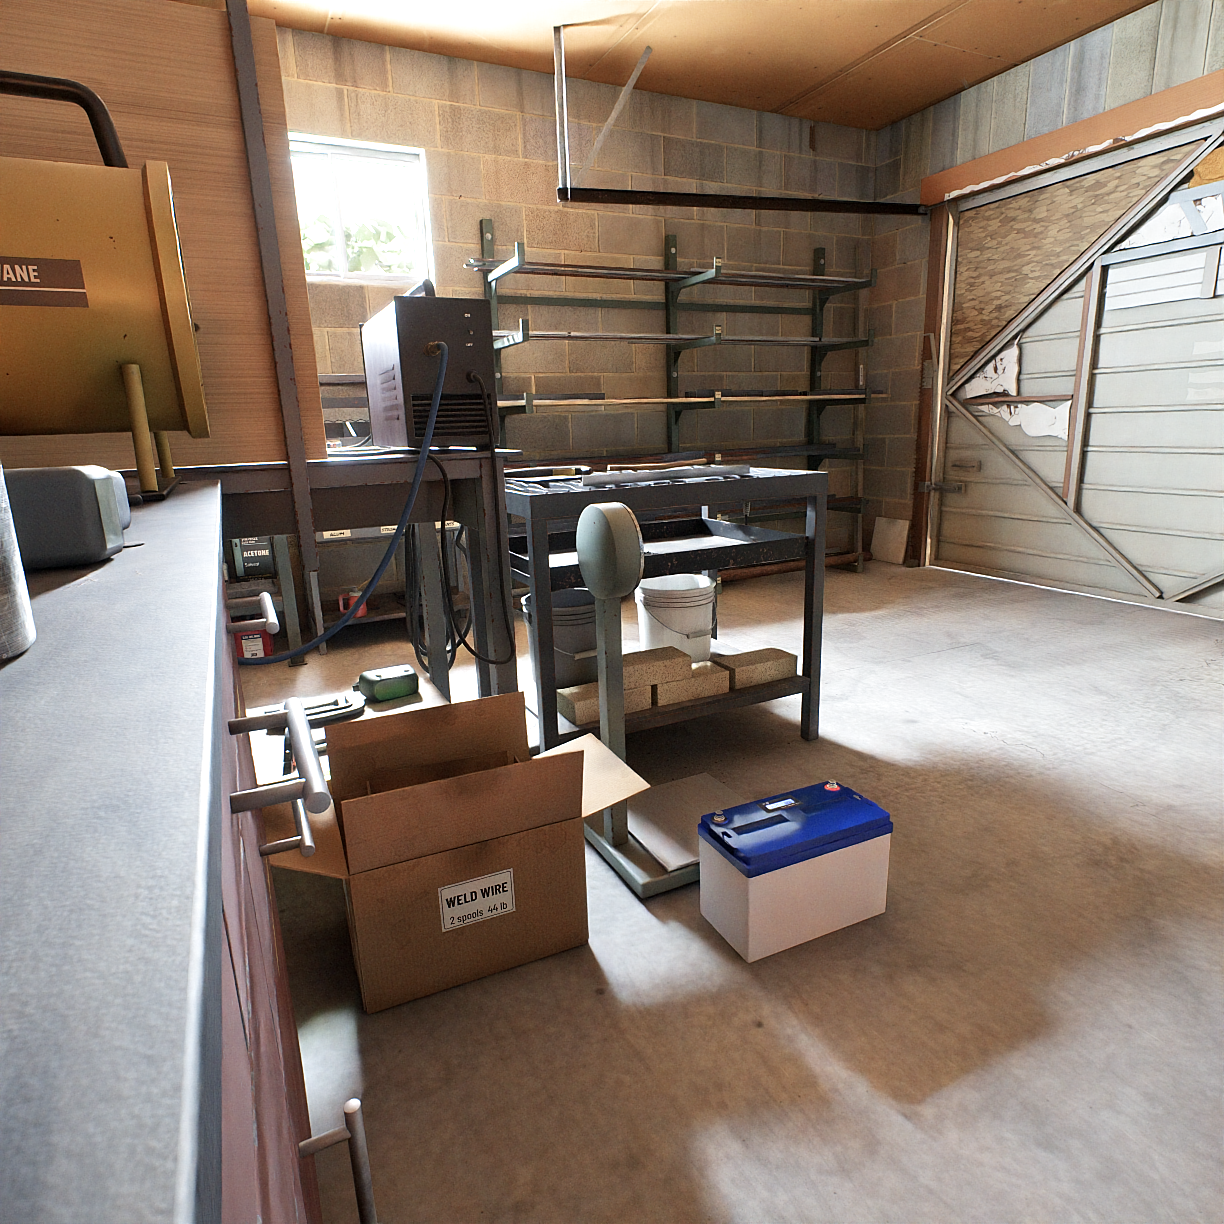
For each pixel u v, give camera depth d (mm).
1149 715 2392
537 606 1799
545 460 4009
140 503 540
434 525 2162
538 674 1853
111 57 1149
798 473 2109
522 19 3232
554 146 3825
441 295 3731
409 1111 1094
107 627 213
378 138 3471
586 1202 958
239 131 1239
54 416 658
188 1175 55
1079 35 3543
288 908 1571
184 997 72
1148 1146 1005
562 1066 1162
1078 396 3810
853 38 3495
